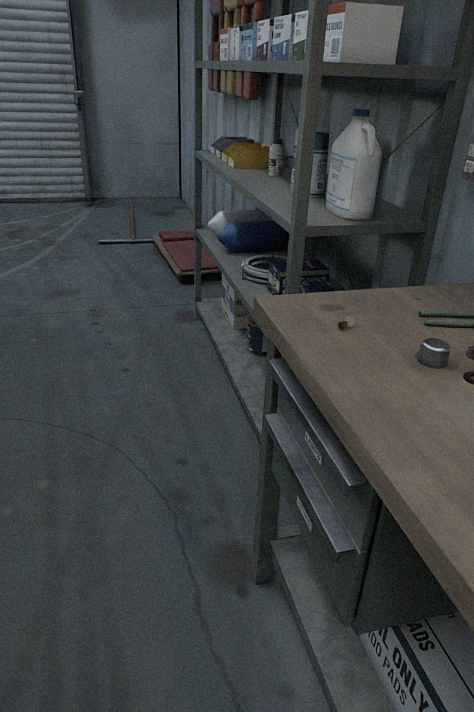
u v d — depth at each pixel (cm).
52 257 404.6
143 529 171.8
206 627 142.6
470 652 99.4
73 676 129.9
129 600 148.9
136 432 216.8
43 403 232.5
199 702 125.7
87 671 131.1
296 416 110.3
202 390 246.7
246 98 327.1
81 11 502.0
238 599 150.5
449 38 147.5
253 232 247.5
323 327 105.5
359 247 208.7
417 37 159.4
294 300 117.3
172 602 148.8
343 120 212.1
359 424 76.9
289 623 144.5
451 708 90.5
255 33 198.7
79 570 157.0
